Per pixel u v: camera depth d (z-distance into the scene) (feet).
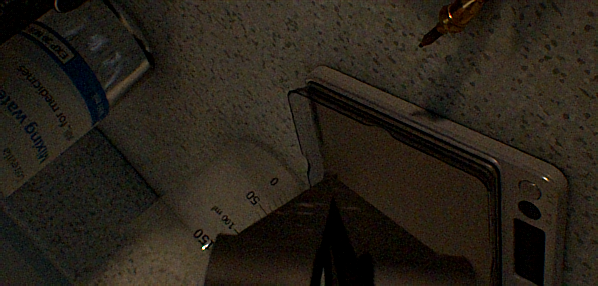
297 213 0.659
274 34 1.330
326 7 1.195
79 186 2.118
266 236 0.609
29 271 2.117
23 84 1.500
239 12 1.357
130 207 2.159
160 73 1.708
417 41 1.110
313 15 1.228
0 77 1.495
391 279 0.530
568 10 0.910
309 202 0.685
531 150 1.099
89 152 2.146
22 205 2.054
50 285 2.130
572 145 1.042
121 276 2.114
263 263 0.530
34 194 2.070
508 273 1.269
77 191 2.114
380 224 0.653
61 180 2.103
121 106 1.969
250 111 1.553
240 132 1.638
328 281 0.700
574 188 1.091
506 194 1.145
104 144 2.166
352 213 0.670
